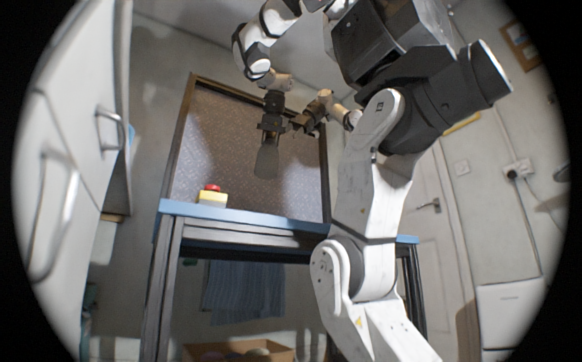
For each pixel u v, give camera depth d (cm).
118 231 124.0
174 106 165.7
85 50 23.9
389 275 51.1
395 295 53.6
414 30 47.3
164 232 47.6
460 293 131.6
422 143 50.2
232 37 70.0
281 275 129.9
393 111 45.5
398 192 53.7
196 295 134.2
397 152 53.2
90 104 31.3
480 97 37.8
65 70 20.5
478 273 125.8
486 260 123.7
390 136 48.6
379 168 49.8
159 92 163.0
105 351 101.5
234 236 54.8
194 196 104.8
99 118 37.4
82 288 45.8
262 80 86.4
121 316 111.4
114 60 36.1
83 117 29.8
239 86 202.9
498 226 122.2
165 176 97.4
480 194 134.2
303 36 199.9
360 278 46.3
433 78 42.1
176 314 125.4
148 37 171.8
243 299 114.9
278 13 60.9
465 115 42.5
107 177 54.6
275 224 60.1
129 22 32.7
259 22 63.0
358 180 52.4
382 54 51.9
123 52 35.2
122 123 38.0
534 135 112.7
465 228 137.9
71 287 37.2
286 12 60.7
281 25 63.4
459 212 143.1
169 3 168.4
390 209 52.4
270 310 122.7
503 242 118.2
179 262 135.6
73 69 22.4
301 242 63.4
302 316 163.6
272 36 64.8
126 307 114.1
